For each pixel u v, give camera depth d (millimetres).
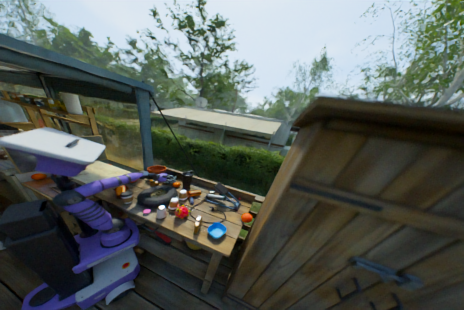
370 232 402
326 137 342
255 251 617
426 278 402
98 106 11081
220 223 817
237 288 814
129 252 1042
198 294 1015
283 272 611
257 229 687
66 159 522
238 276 755
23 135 493
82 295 779
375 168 334
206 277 892
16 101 1407
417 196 328
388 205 345
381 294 479
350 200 370
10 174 1040
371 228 397
